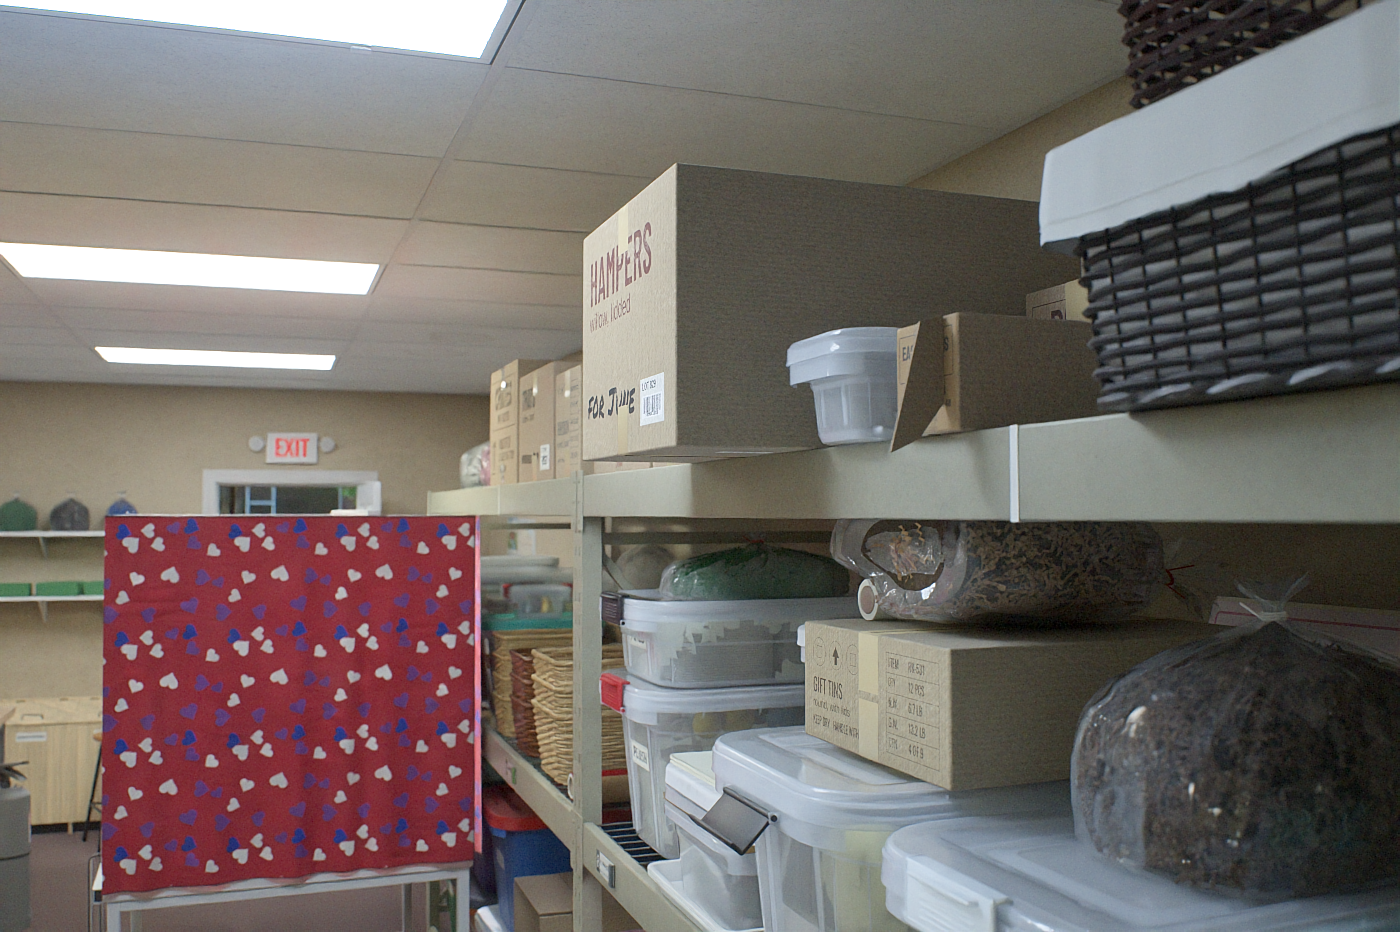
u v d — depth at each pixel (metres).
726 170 1.538
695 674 2.335
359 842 3.501
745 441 1.529
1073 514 1.053
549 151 2.674
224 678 3.367
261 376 7.078
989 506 1.175
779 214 1.561
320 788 3.467
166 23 1.936
